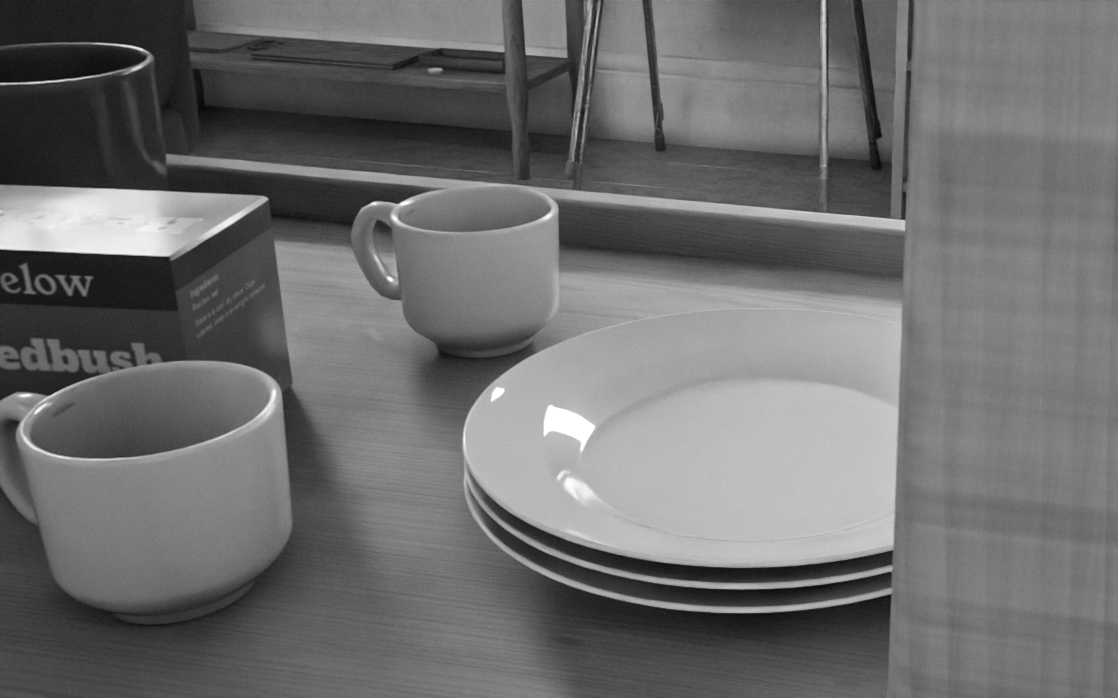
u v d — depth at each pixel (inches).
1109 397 5.39
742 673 13.91
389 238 25.85
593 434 16.99
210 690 13.39
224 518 13.91
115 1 62.46
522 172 103.80
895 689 6.09
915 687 6.02
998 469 5.59
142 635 14.17
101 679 13.49
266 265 18.81
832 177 107.50
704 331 19.19
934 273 5.35
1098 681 5.83
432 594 15.03
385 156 108.85
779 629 14.64
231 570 14.13
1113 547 5.61
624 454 16.54
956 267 5.33
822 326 19.40
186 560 13.77
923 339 5.47
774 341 19.14
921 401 5.56
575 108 94.97
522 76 101.33
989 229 5.25
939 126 5.15
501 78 104.22
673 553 13.68
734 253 25.31
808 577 13.81
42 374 17.03
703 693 13.59
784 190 103.83
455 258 19.82
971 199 5.22
